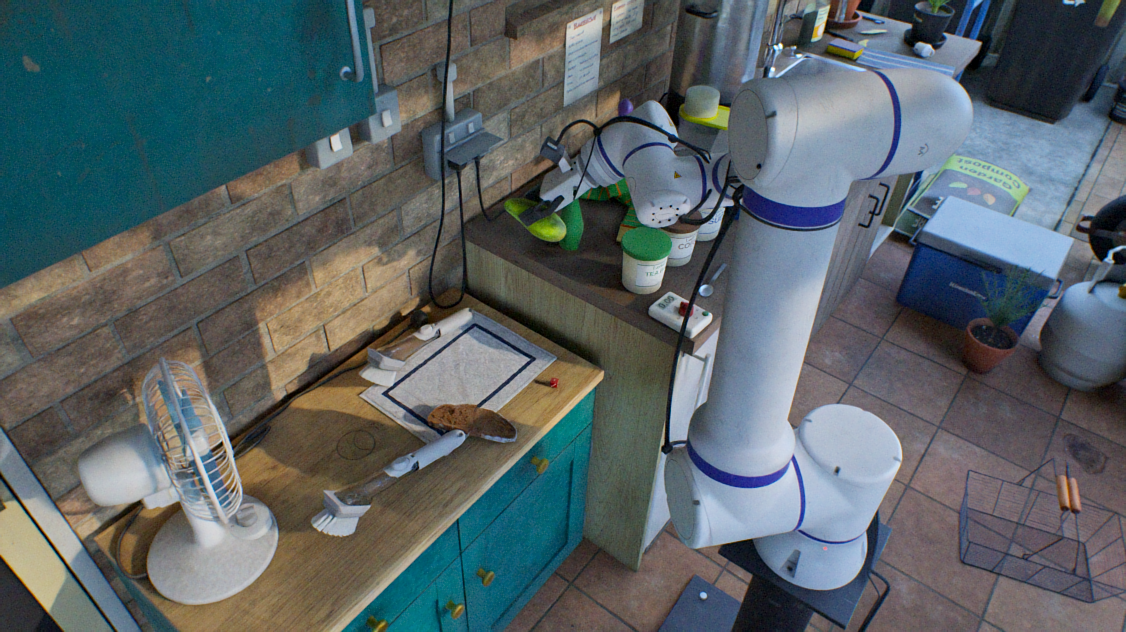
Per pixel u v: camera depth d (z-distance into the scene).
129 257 1.186
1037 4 3.933
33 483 1.213
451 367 1.657
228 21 0.856
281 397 1.585
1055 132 4.146
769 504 1.158
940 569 2.166
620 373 1.719
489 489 1.497
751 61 2.046
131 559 1.303
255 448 1.484
